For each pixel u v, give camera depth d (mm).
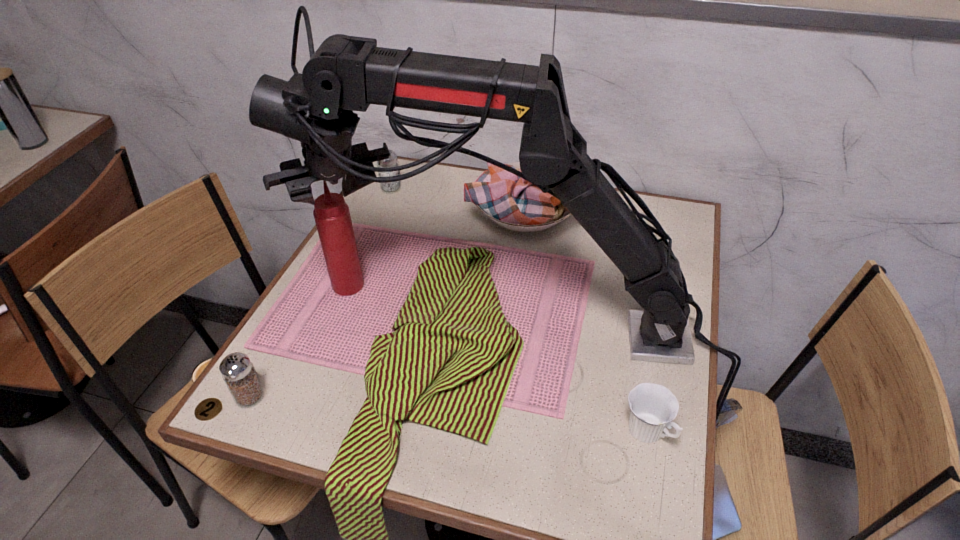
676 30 988
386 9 1113
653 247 796
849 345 981
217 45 1277
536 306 972
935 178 1018
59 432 1711
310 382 881
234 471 1111
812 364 1370
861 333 956
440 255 1023
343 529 836
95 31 1350
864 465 879
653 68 1040
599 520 720
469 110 672
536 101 636
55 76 1481
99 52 1387
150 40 1321
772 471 1076
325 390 870
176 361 1887
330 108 682
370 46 674
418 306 961
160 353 1913
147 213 1122
